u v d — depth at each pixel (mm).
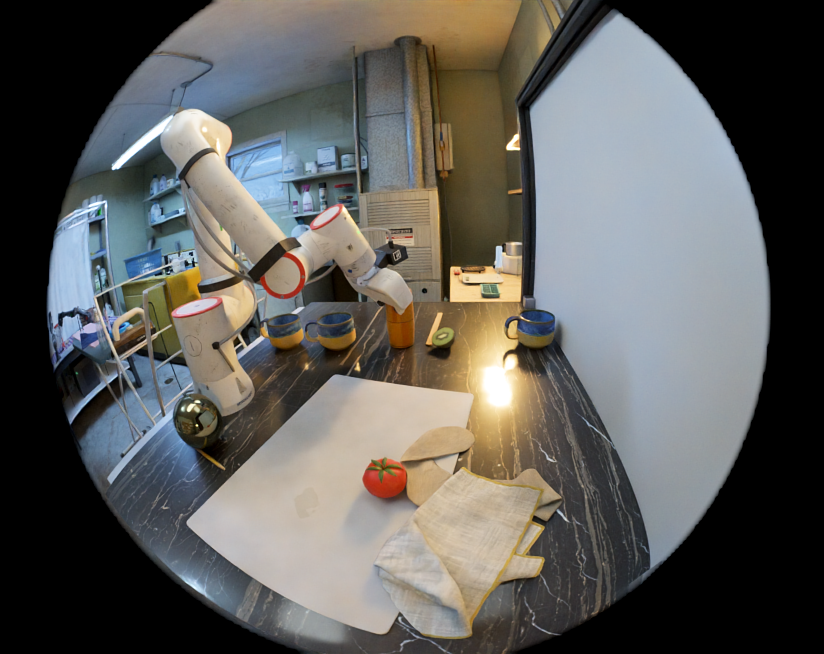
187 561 172
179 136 355
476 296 1208
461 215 2387
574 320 612
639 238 328
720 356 157
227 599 139
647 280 315
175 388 2025
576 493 305
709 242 174
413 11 1062
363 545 269
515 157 1878
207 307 479
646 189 288
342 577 221
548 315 732
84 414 1241
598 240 471
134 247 2668
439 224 1845
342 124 2241
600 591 136
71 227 1192
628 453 317
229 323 540
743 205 95
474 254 2478
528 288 1008
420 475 376
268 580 196
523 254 988
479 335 814
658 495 205
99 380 1479
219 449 410
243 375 562
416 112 1615
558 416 468
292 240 508
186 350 462
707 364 179
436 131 1813
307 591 194
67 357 955
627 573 139
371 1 922
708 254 179
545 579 193
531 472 341
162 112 1445
